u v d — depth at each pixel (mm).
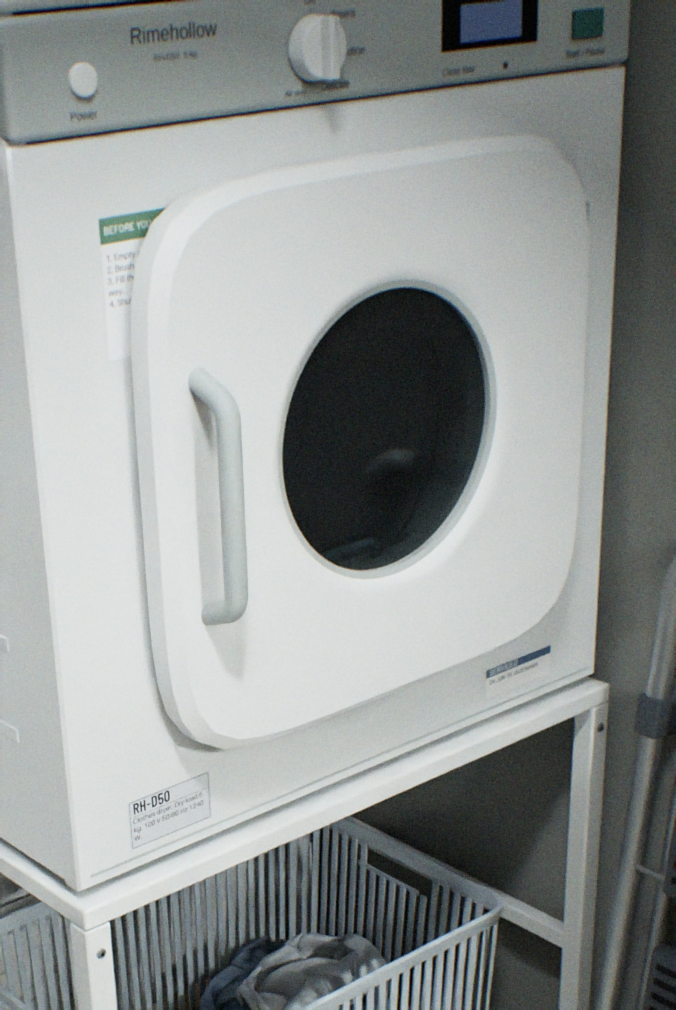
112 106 1139
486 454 1434
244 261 1202
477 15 1308
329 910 2235
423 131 1320
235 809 1439
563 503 1506
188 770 1391
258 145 1228
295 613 1345
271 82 1212
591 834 1751
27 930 1857
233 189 1184
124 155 1162
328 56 1206
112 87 1135
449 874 1866
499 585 1488
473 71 1326
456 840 1981
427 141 1326
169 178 1191
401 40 1272
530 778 1848
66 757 1309
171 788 1384
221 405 1186
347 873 2176
